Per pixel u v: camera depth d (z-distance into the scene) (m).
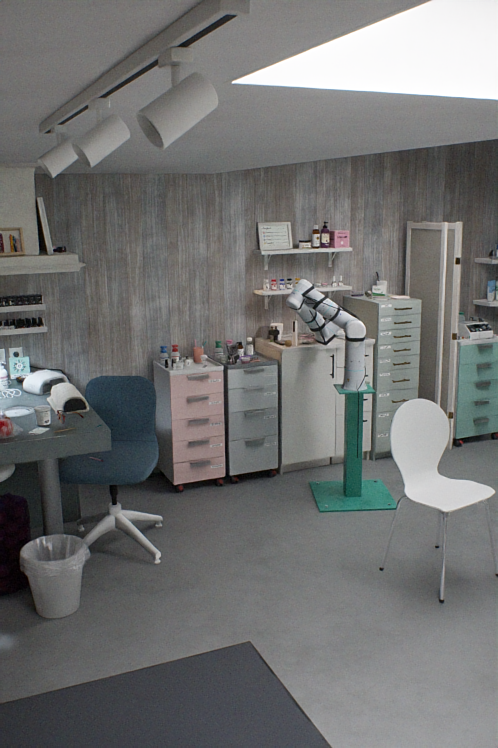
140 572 3.765
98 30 0.894
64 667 2.981
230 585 3.625
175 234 4.927
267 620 3.312
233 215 5.064
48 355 4.745
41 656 3.056
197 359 4.974
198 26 0.794
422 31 1.430
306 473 5.131
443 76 1.468
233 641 3.153
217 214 5.017
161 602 3.475
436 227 5.203
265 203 5.141
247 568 3.795
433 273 5.298
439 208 5.727
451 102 1.578
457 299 5.318
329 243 5.342
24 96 1.409
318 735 2.567
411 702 2.740
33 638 3.186
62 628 3.263
